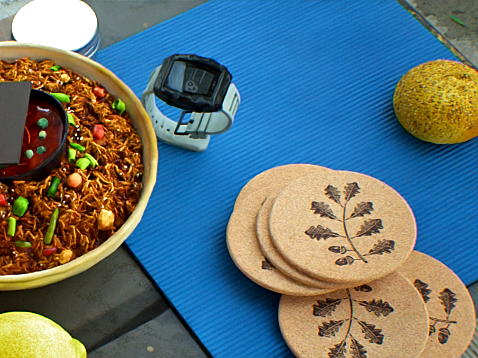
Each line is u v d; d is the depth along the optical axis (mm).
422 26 1006
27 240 828
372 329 833
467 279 869
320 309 844
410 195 910
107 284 872
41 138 848
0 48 922
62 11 969
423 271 867
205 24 1007
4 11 2261
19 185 839
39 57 925
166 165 926
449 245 885
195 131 913
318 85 970
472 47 2209
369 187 881
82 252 834
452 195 910
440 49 992
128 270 879
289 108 957
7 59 928
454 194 911
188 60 894
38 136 852
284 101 961
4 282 808
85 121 877
